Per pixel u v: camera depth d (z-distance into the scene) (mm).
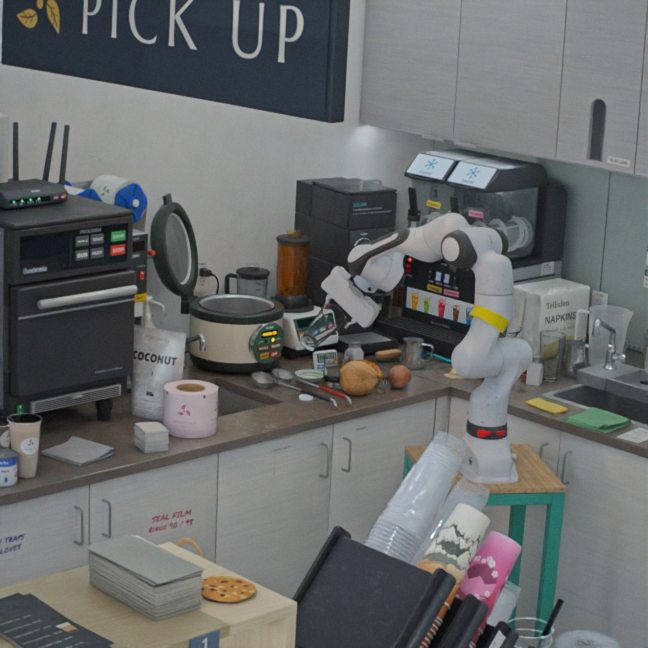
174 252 5578
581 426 5155
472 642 2857
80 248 4713
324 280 5364
